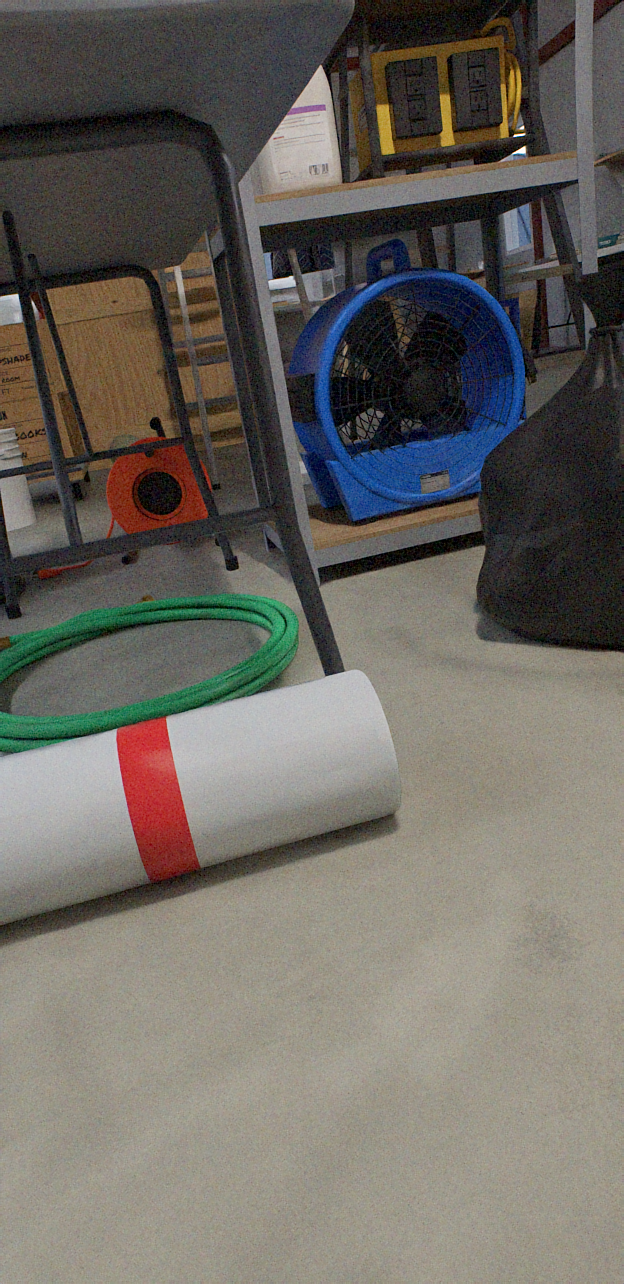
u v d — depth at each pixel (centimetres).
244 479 342.5
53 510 345.8
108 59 61.3
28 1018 68.4
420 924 71.3
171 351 182.0
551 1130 51.8
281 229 189.0
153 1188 52.5
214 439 480.8
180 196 114.2
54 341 154.9
